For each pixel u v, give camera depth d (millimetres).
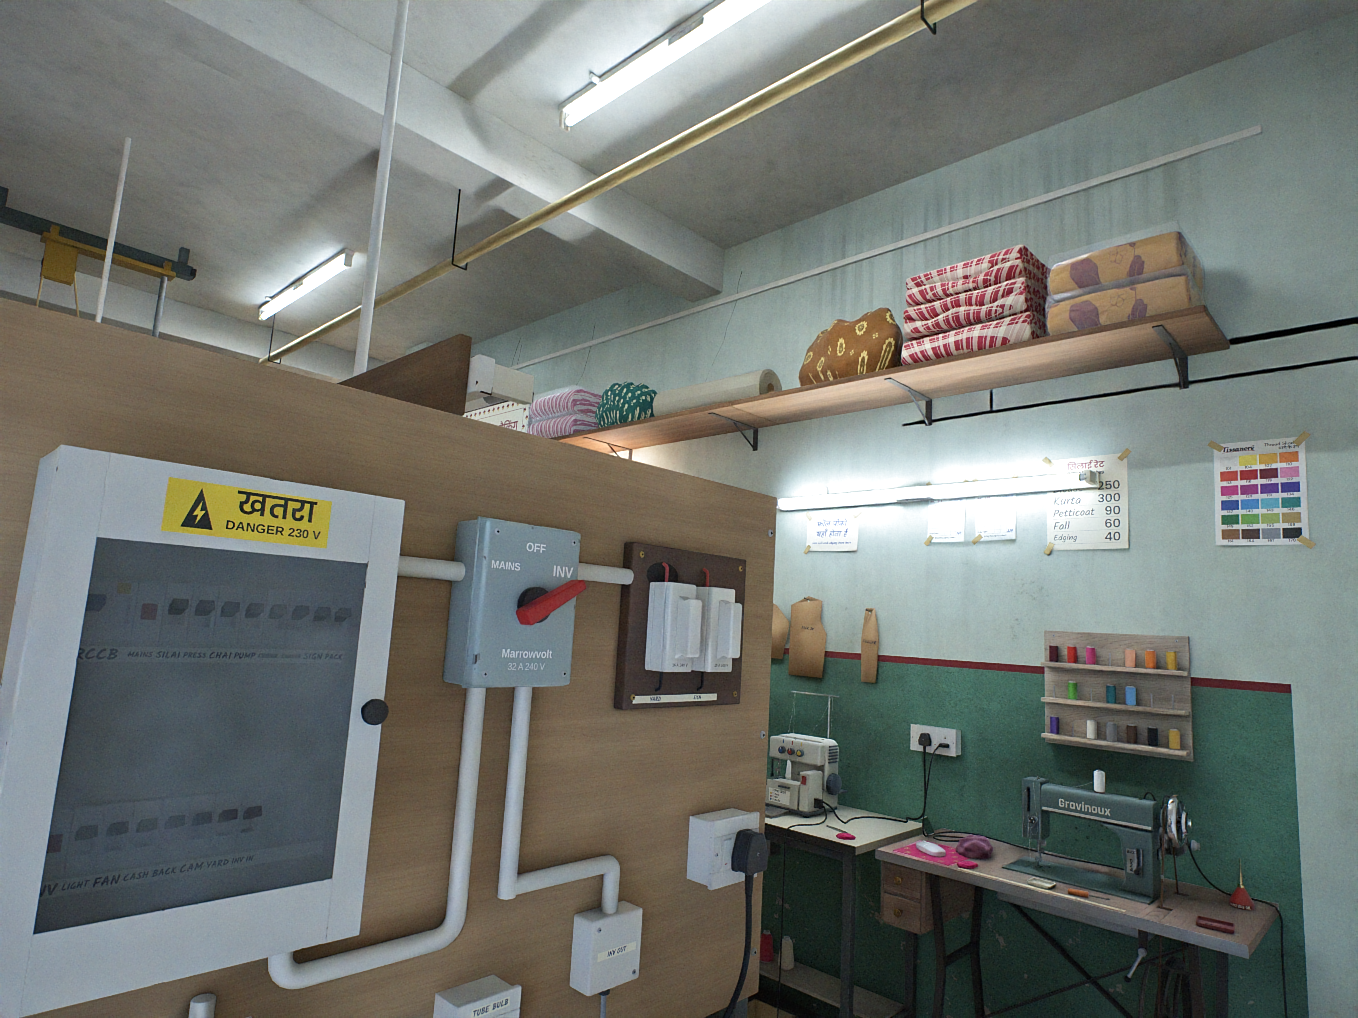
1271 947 2063
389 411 801
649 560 1026
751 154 3045
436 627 825
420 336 5252
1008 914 2516
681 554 1070
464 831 805
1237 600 2218
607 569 971
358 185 3424
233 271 4386
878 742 2907
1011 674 2614
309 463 741
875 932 2812
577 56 2569
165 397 659
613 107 2813
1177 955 2198
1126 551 2429
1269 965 2061
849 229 3325
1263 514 2202
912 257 3096
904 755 2831
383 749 776
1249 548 2216
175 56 2675
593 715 970
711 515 1150
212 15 2221
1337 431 2118
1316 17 2250
